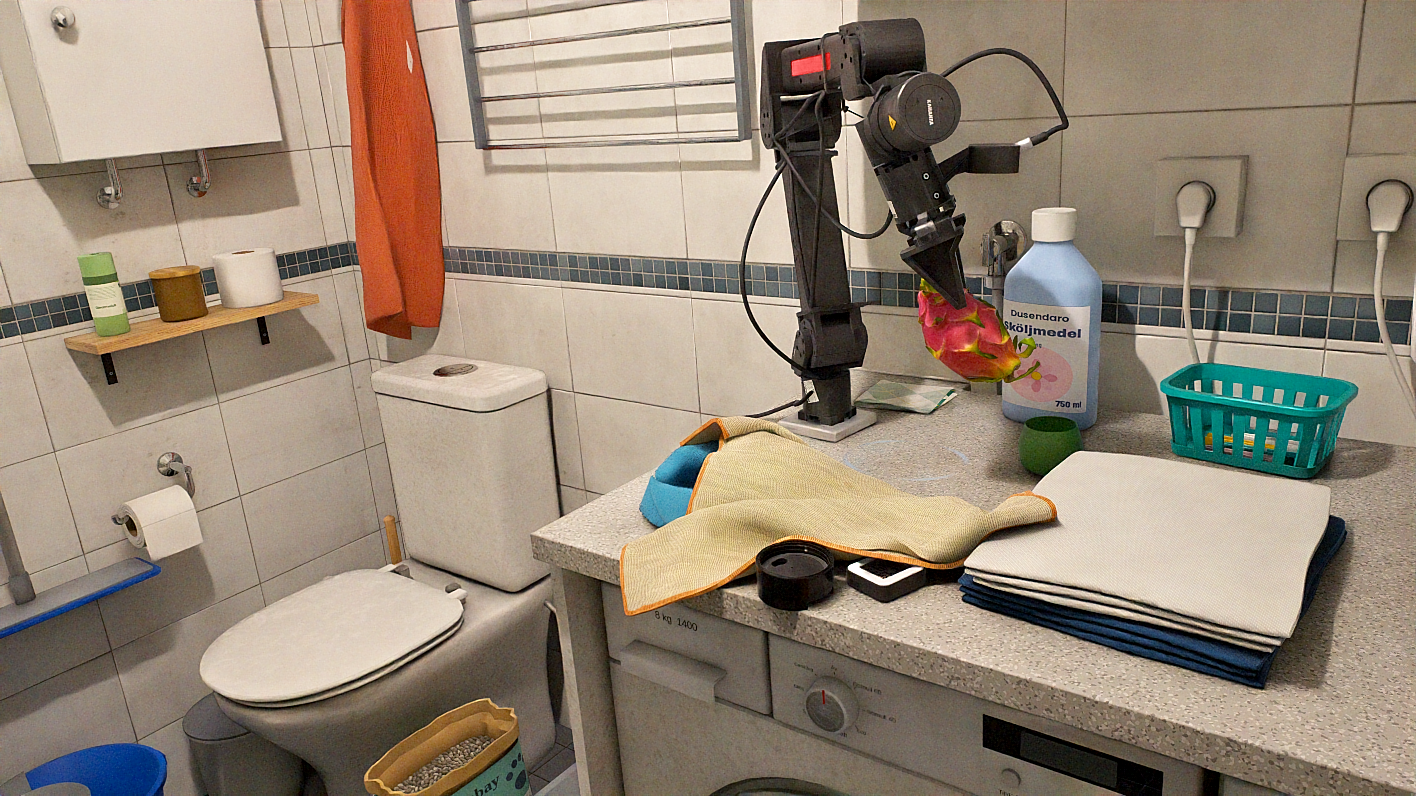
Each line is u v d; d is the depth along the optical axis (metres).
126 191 1.827
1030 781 0.825
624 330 1.774
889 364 1.473
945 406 1.316
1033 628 0.790
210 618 2.053
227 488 2.047
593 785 1.136
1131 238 1.222
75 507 1.824
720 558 0.922
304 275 2.125
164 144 1.734
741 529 0.934
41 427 1.765
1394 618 0.767
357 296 2.231
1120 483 0.924
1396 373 1.062
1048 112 1.239
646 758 1.128
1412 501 0.953
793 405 1.266
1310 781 0.628
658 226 1.661
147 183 1.854
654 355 1.748
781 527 0.925
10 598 1.759
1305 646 0.740
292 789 2.029
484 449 1.825
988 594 0.818
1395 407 1.107
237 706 1.638
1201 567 0.768
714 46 1.498
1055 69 1.220
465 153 1.891
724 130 1.532
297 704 1.610
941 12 1.282
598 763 1.138
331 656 1.680
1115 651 0.752
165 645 1.986
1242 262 1.157
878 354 1.479
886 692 0.889
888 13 1.324
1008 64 1.251
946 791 0.885
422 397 1.883
